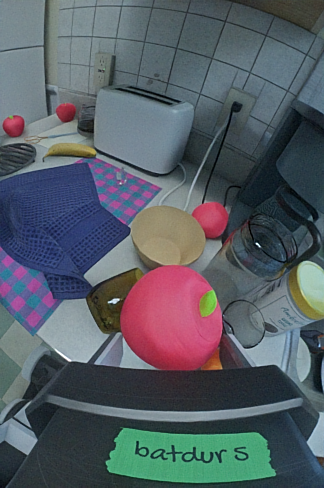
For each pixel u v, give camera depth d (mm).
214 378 65
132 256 358
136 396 55
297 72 312
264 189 428
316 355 515
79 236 344
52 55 494
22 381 767
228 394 56
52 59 508
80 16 356
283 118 332
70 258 319
